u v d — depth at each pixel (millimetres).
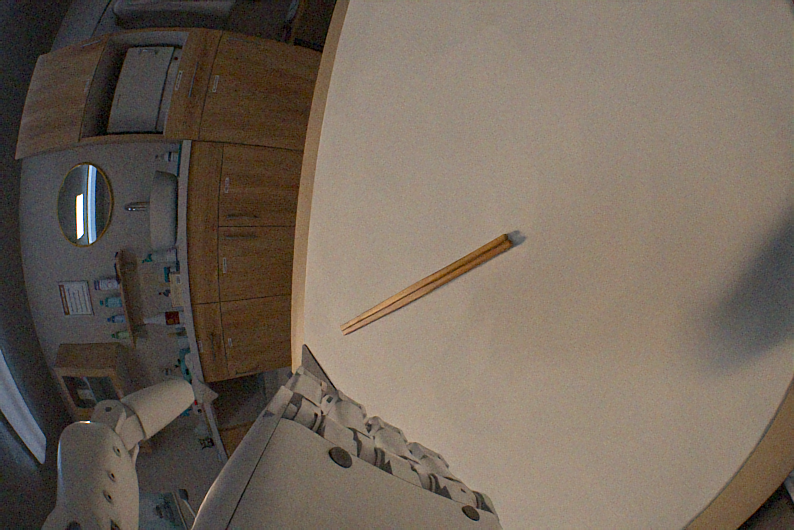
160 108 912
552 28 144
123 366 1218
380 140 278
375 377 304
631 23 106
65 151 695
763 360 64
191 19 916
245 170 1168
